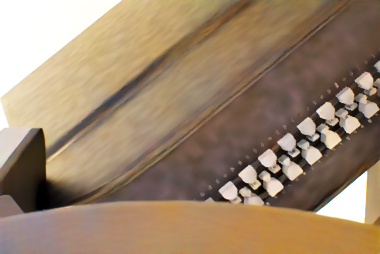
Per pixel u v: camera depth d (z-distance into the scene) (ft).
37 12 0.962
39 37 0.967
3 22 0.956
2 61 0.962
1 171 0.478
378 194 0.540
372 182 0.562
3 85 0.967
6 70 0.965
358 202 1.084
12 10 0.956
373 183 0.558
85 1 0.972
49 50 0.972
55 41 0.972
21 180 0.511
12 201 0.369
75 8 0.971
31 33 0.964
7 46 0.961
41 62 0.972
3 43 0.959
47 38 0.969
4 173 0.475
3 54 0.961
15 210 0.359
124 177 0.493
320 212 1.075
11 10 0.956
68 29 0.973
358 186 1.081
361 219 1.089
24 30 0.962
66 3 0.968
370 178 0.569
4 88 0.967
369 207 0.571
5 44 0.960
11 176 0.485
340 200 1.078
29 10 0.960
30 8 0.960
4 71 0.964
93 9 0.975
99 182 0.506
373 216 0.556
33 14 0.962
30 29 0.963
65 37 0.973
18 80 0.969
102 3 0.976
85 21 0.975
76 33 0.975
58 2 0.965
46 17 0.965
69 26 0.972
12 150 0.517
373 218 0.556
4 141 0.535
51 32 0.969
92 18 0.977
